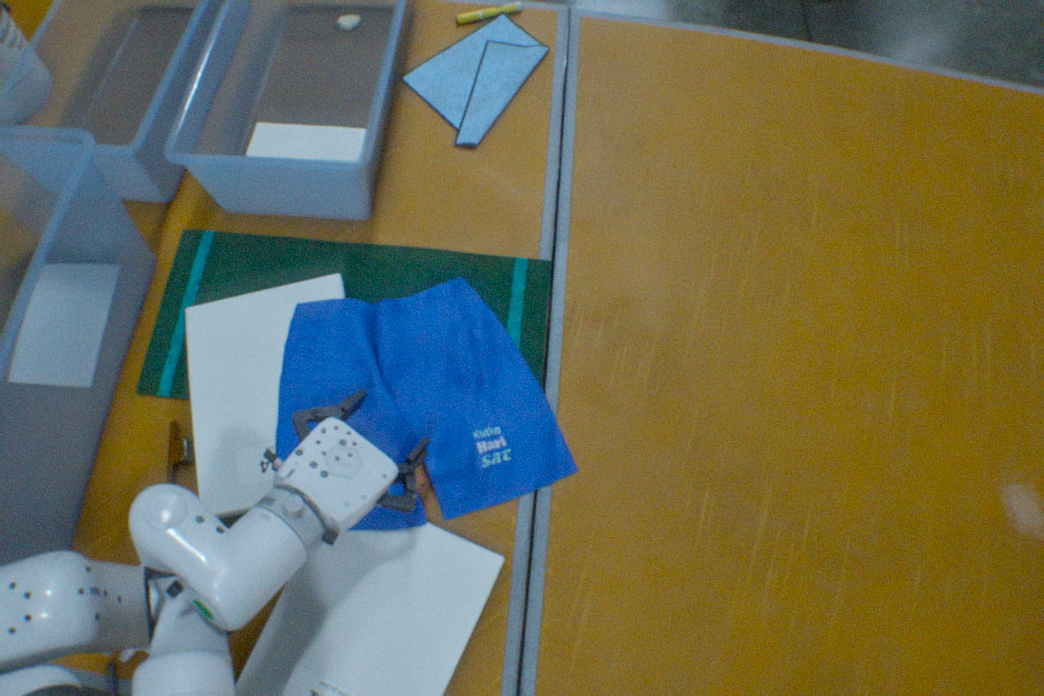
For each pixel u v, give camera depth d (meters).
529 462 0.863
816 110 1.113
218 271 0.954
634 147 1.063
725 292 0.968
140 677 0.468
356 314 0.905
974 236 1.025
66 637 0.498
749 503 0.849
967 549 0.825
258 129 1.050
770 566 0.817
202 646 0.563
